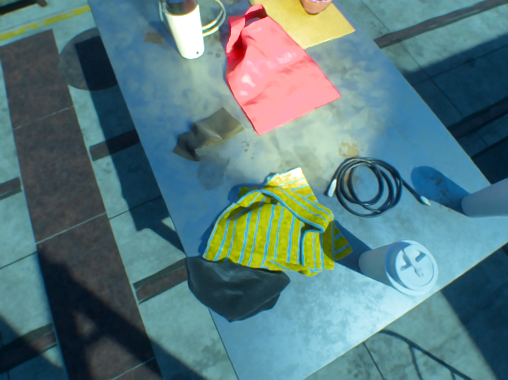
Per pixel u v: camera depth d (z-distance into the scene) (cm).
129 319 120.3
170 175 55.5
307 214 48.2
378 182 57.1
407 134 61.7
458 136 163.2
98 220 135.1
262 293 45.8
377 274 42.1
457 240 53.5
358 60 68.8
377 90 65.7
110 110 158.1
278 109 61.6
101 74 166.4
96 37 177.3
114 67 64.5
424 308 128.0
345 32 71.7
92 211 136.5
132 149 149.9
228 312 45.5
